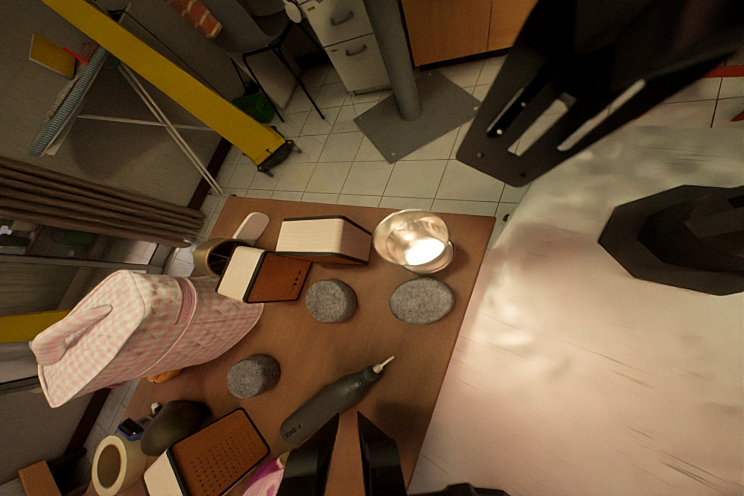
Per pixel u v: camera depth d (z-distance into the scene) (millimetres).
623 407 288
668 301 297
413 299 236
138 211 1393
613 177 355
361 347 276
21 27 1012
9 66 1014
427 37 1088
